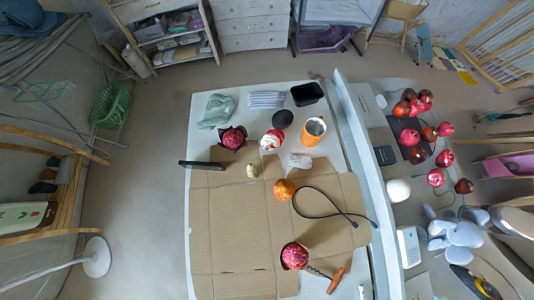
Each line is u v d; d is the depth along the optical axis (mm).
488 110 1522
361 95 698
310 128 620
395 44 1872
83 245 1077
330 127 650
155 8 1077
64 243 1001
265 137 564
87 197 1247
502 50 1691
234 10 1373
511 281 415
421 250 466
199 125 644
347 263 468
